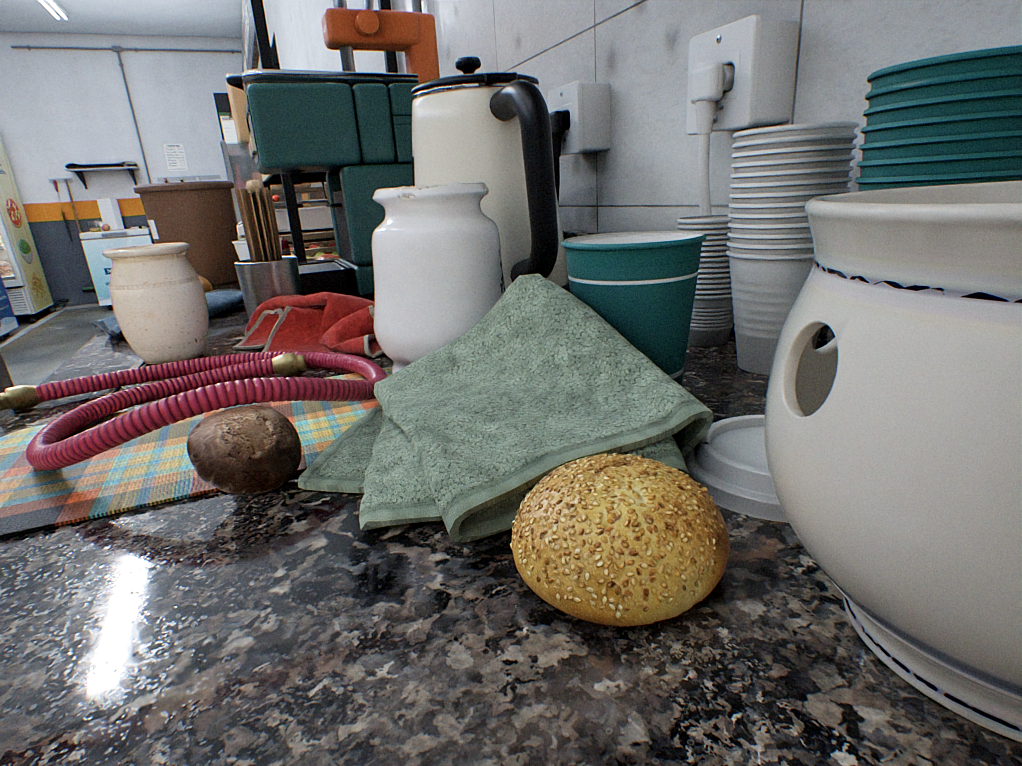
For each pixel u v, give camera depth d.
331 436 0.338
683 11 0.563
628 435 0.245
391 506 0.242
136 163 6.814
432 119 0.517
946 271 0.111
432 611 0.194
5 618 0.205
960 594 0.114
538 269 0.495
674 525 0.179
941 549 0.114
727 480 0.248
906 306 0.119
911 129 0.272
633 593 0.170
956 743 0.139
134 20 6.097
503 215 0.527
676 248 0.306
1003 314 0.104
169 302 0.505
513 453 0.242
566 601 0.177
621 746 0.144
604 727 0.149
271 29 4.081
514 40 0.883
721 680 0.161
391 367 0.466
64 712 0.164
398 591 0.205
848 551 0.134
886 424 0.120
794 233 0.356
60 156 6.655
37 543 0.251
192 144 7.106
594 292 0.322
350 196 0.696
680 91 0.586
